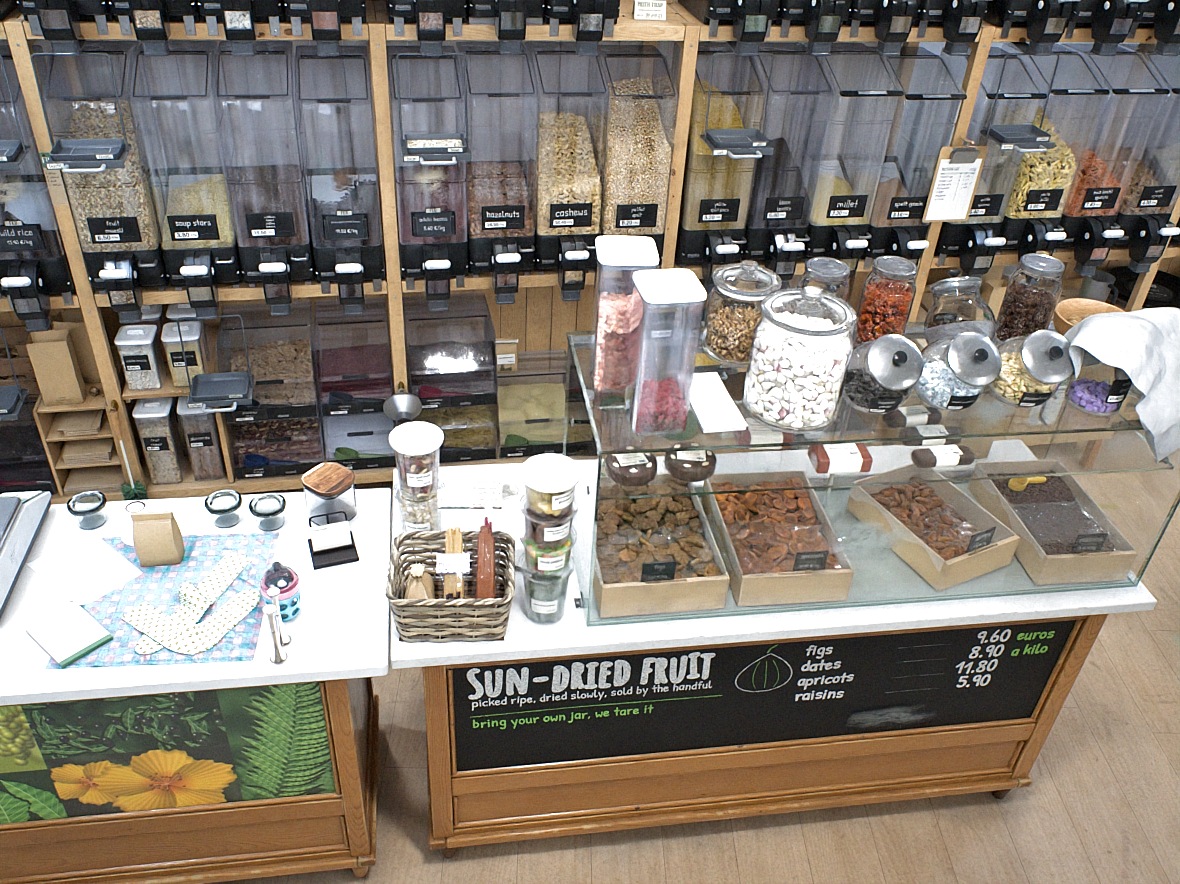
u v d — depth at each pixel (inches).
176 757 84.91
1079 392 80.86
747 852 103.74
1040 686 99.30
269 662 78.72
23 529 84.84
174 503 93.58
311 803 90.43
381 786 107.74
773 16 113.97
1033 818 108.91
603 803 99.70
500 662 84.82
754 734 96.84
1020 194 135.01
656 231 127.04
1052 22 117.59
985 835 106.88
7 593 81.24
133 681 76.48
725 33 115.16
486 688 87.20
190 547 88.80
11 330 135.67
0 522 82.38
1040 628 93.93
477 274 126.50
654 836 104.66
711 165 123.22
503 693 87.91
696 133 123.68
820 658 91.64
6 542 81.75
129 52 119.90
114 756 83.69
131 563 86.76
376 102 111.57
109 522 90.96
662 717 93.19
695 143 122.91
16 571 83.07
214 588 84.55
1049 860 104.88
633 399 74.96
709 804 101.81
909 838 106.10
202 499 94.27
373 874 99.55
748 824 106.41
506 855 102.00
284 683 78.52
